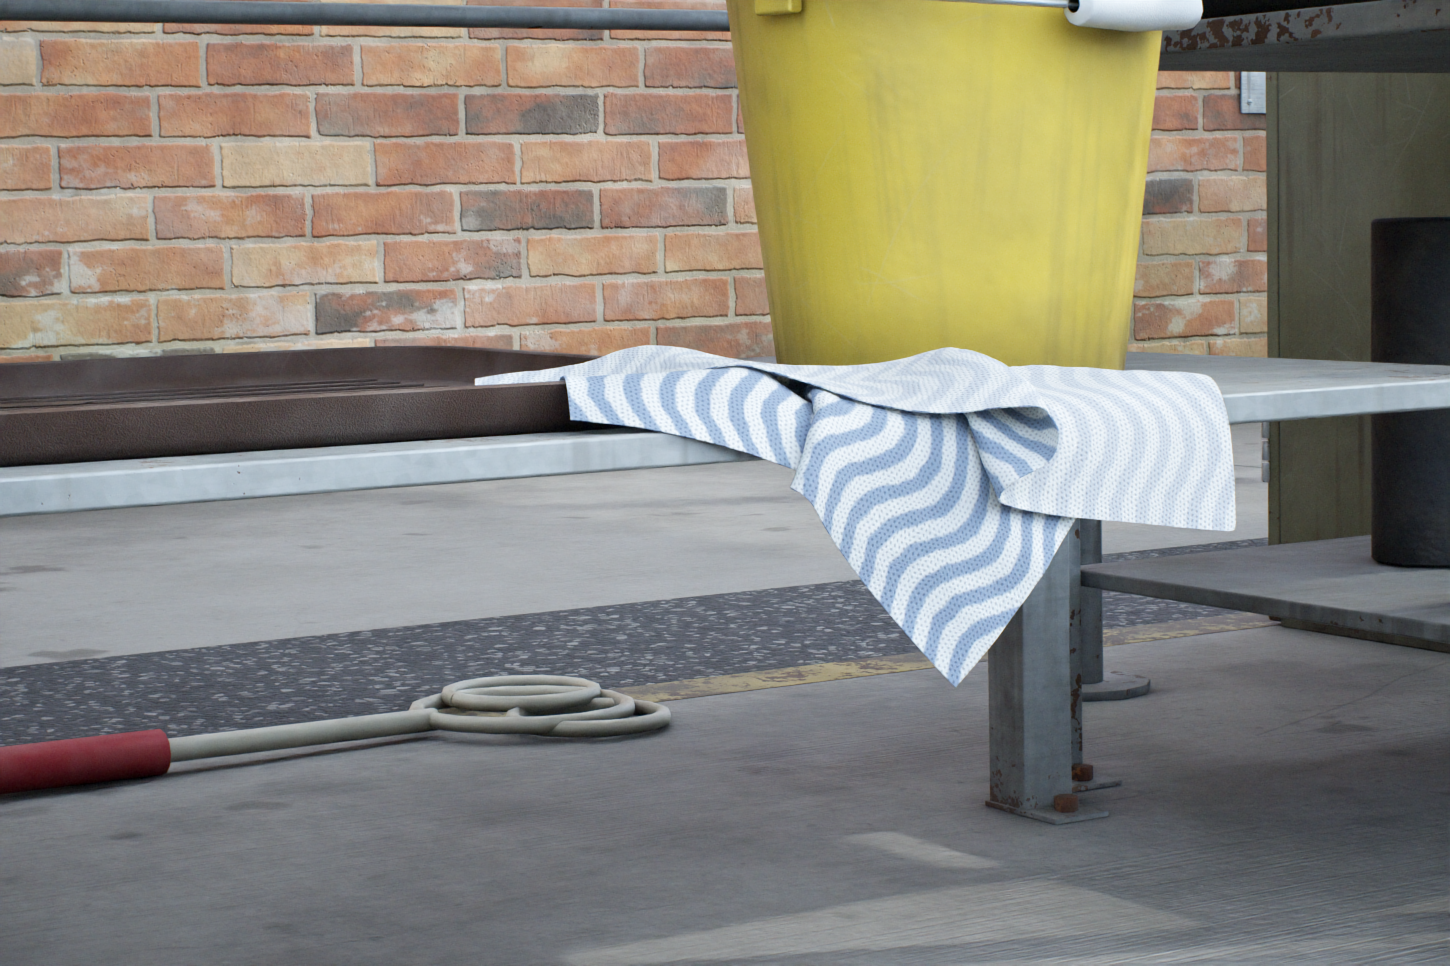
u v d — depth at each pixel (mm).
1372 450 2009
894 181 1444
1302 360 1634
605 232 4702
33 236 4208
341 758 2164
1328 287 2635
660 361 1348
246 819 1950
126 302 4288
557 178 4650
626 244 4724
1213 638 2659
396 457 1142
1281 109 2672
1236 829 1848
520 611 2988
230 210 4363
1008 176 1440
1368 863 1745
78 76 4227
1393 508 1985
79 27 4223
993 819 1895
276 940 1619
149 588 3249
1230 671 2470
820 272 1478
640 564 3366
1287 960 1526
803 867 1769
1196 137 5337
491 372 1513
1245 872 1729
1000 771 1923
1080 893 1686
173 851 1856
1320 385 1410
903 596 1251
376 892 1729
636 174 4725
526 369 1480
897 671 2507
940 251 1446
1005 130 1435
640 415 1205
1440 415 1961
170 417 1126
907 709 2319
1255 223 5426
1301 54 1880
